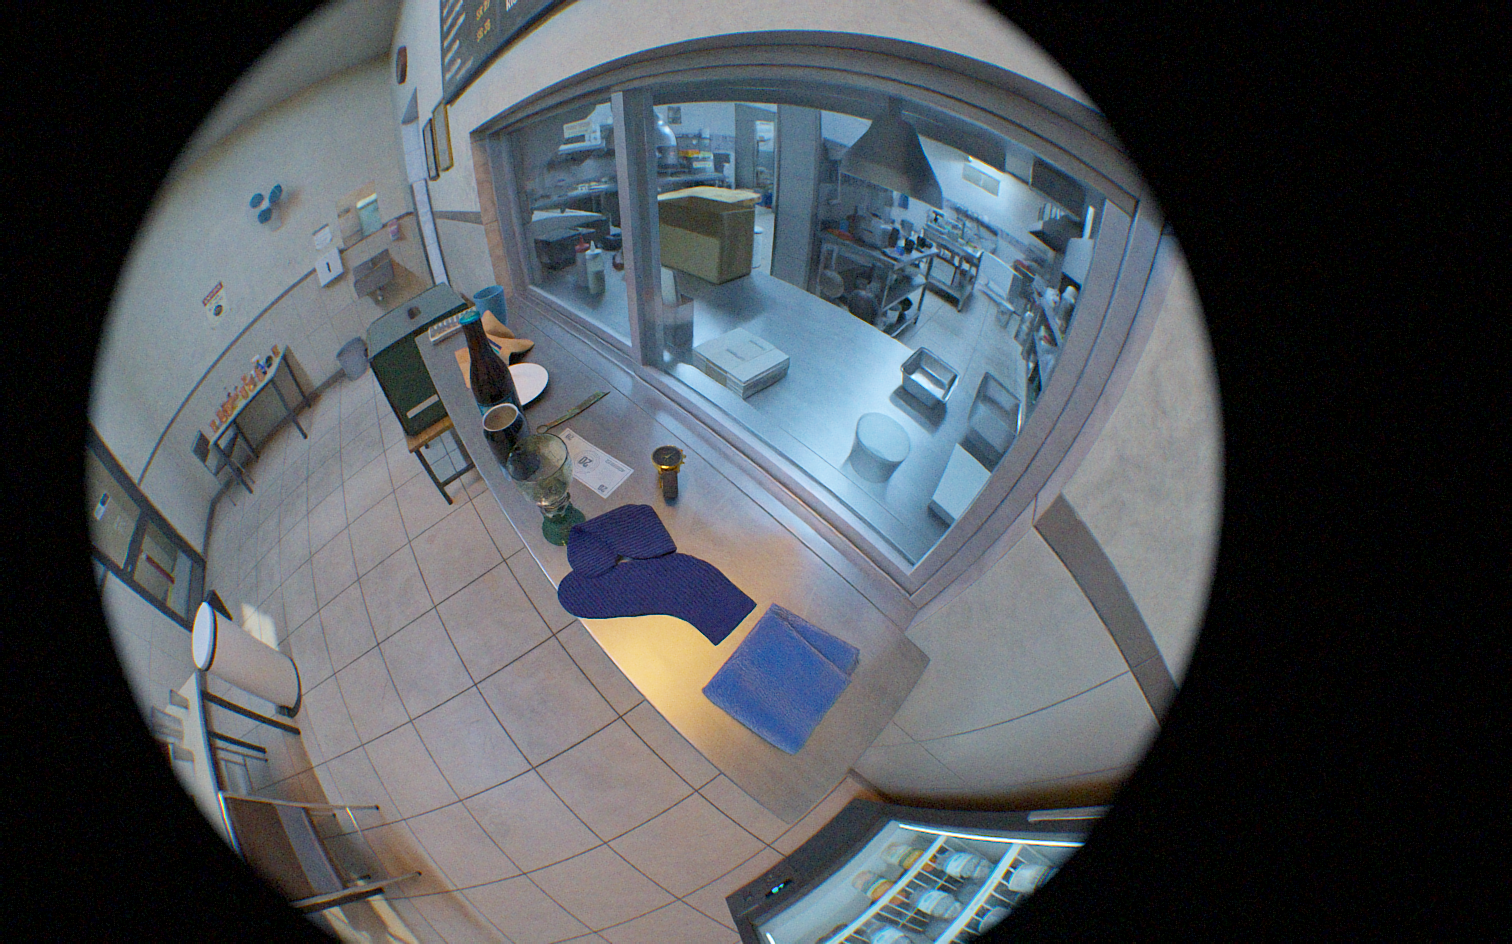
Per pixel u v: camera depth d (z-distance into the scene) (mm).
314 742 757
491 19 197
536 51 267
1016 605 224
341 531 1603
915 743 467
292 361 2126
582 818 830
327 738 808
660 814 849
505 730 1055
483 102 462
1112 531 98
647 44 190
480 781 890
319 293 2017
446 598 1401
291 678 906
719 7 107
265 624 1111
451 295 1316
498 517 1665
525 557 1535
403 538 1589
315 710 889
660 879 632
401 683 1119
